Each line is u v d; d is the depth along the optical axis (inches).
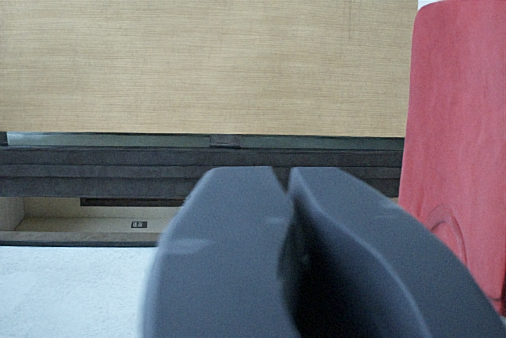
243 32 71.84
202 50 71.46
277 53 73.14
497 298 20.74
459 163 24.32
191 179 75.42
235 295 3.69
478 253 22.38
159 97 71.81
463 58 23.82
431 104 26.87
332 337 5.07
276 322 3.51
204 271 3.87
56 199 218.66
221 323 3.46
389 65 76.00
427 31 26.66
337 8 73.17
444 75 25.54
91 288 31.50
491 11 21.09
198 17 70.49
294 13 72.39
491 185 21.39
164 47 70.58
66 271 33.64
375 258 4.24
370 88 76.23
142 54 70.31
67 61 68.88
